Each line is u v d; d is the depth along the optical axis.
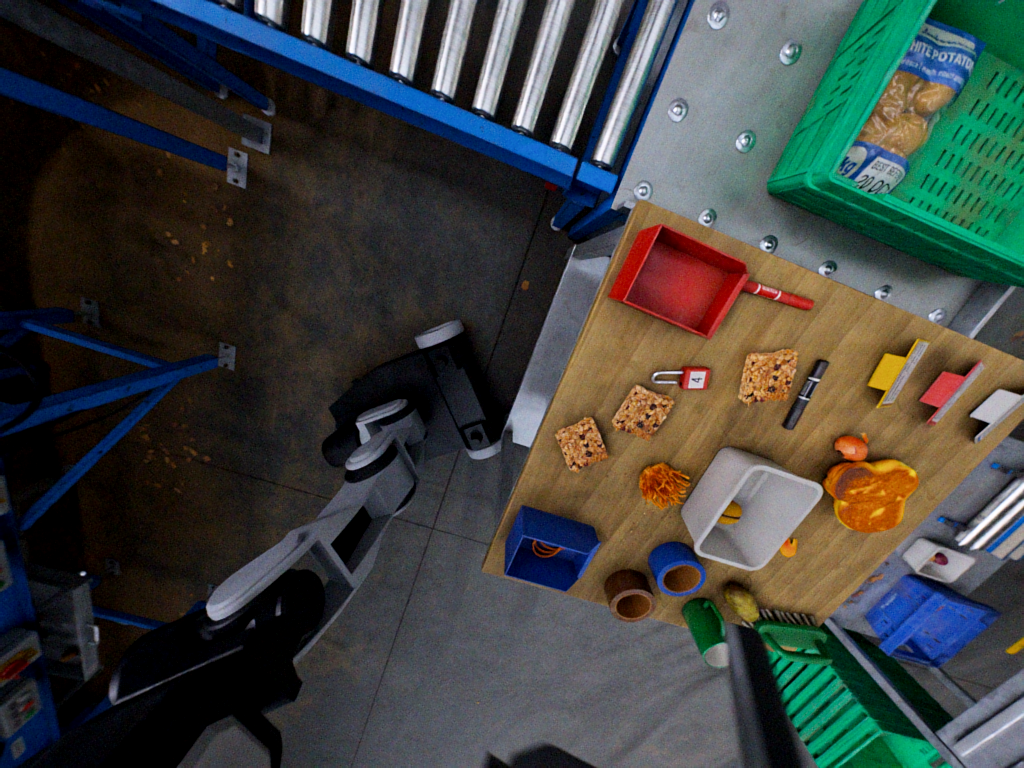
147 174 1.167
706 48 0.559
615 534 0.679
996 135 0.583
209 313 1.333
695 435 0.599
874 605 1.568
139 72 0.750
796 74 0.569
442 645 2.003
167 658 0.438
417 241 1.233
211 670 0.378
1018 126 0.578
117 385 0.986
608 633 1.950
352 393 1.260
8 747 1.094
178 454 1.561
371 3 0.543
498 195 1.178
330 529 0.594
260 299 1.312
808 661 0.671
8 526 0.889
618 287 0.481
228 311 1.330
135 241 1.244
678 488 0.585
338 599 0.600
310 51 0.567
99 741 0.310
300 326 1.347
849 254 0.665
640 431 0.575
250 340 1.370
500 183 1.165
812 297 0.515
